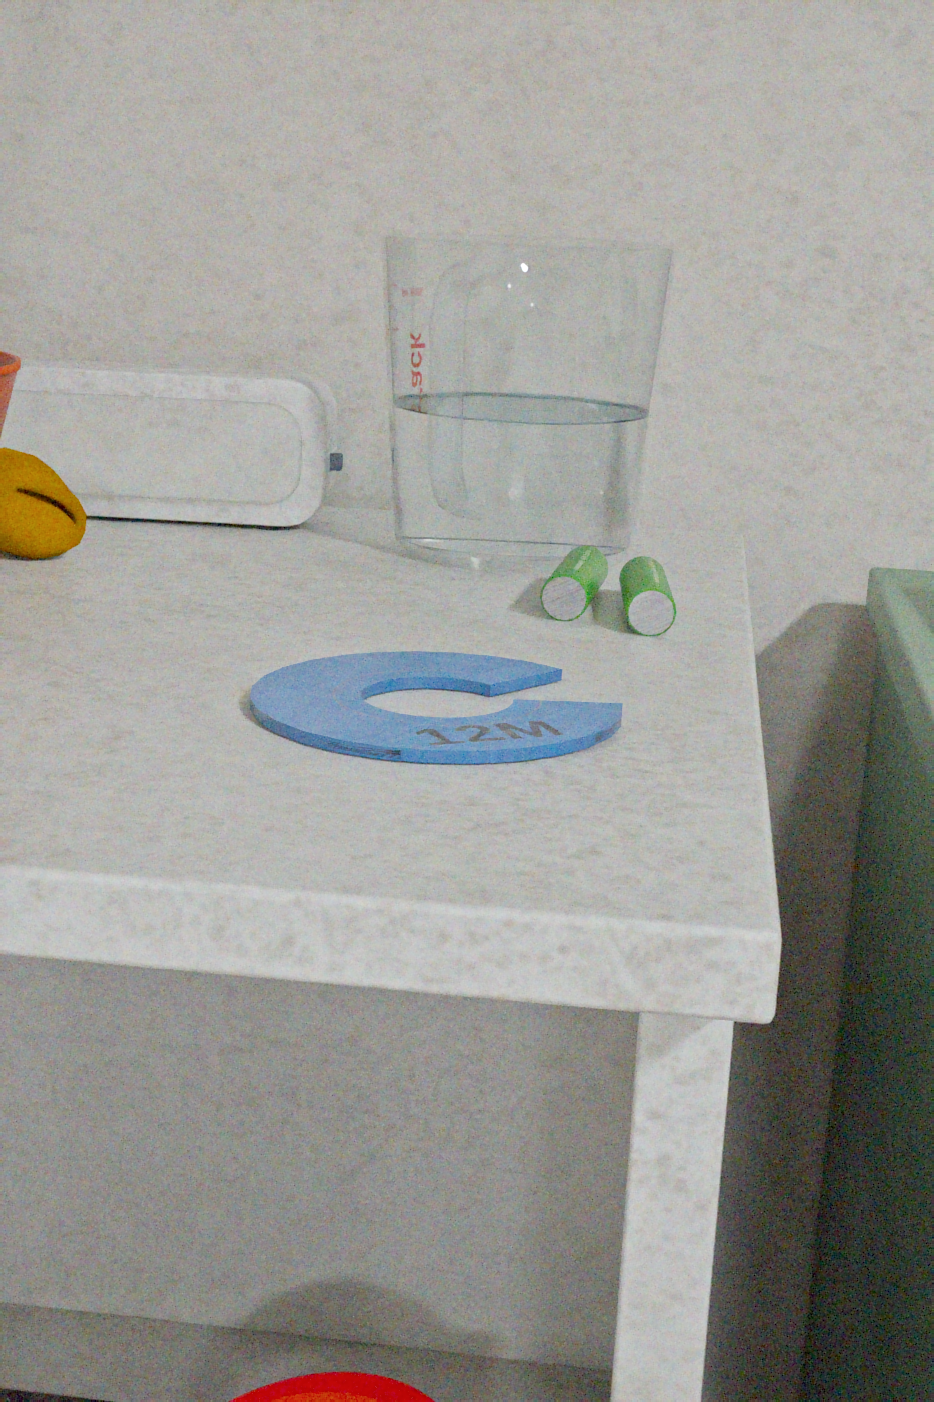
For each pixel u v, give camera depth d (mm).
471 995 338
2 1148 821
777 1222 813
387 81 709
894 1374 532
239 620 539
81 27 718
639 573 560
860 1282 626
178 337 745
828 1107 796
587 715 445
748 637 547
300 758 414
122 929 343
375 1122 795
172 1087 803
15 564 601
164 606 552
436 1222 804
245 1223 816
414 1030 782
